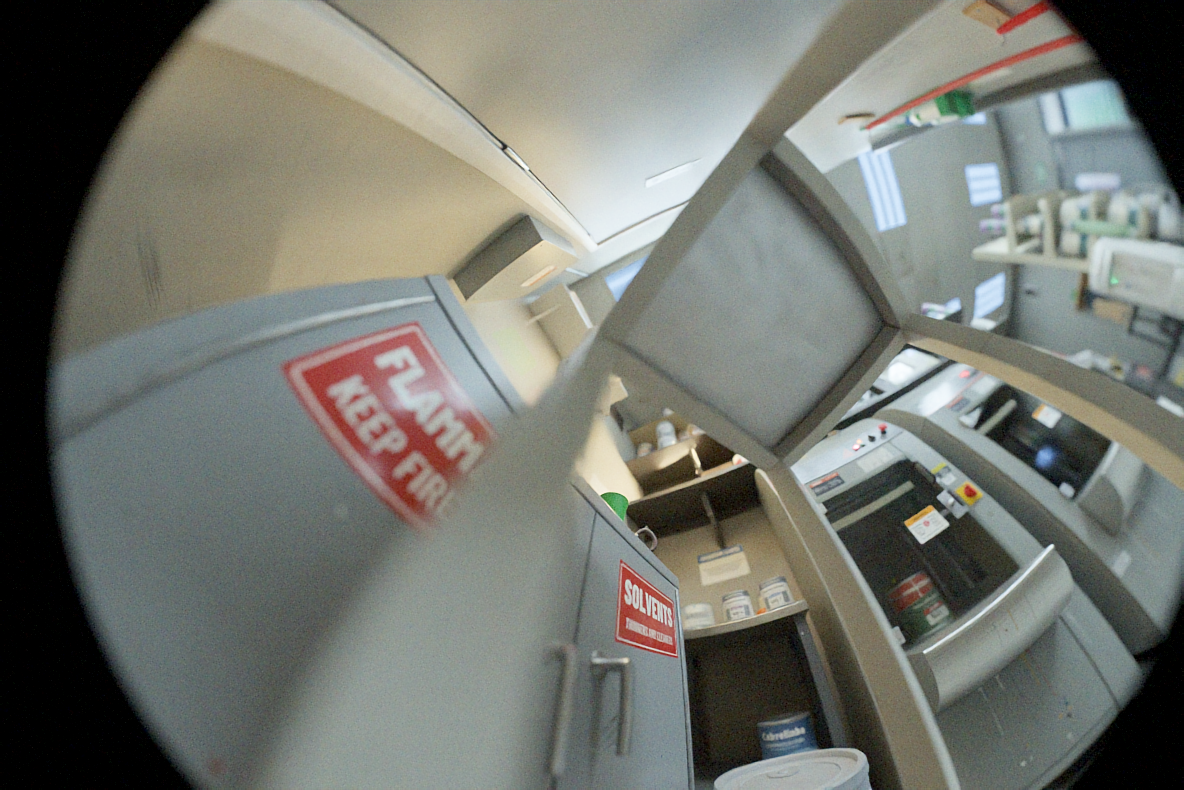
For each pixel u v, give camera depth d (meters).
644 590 0.420
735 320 0.303
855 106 0.281
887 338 0.269
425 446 0.176
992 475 0.333
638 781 0.114
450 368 0.235
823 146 0.601
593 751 0.121
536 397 0.113
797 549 0.721
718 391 0.354
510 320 1.187
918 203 1.227
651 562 0.510
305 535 0.065
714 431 0.345
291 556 0.052
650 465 1.929
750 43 0.132
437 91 0.101
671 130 0.376
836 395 0.328
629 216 0.935
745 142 0.168
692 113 0.324
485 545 0.050
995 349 0.110
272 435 0.062
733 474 1.361
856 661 0.284
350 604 0.070
